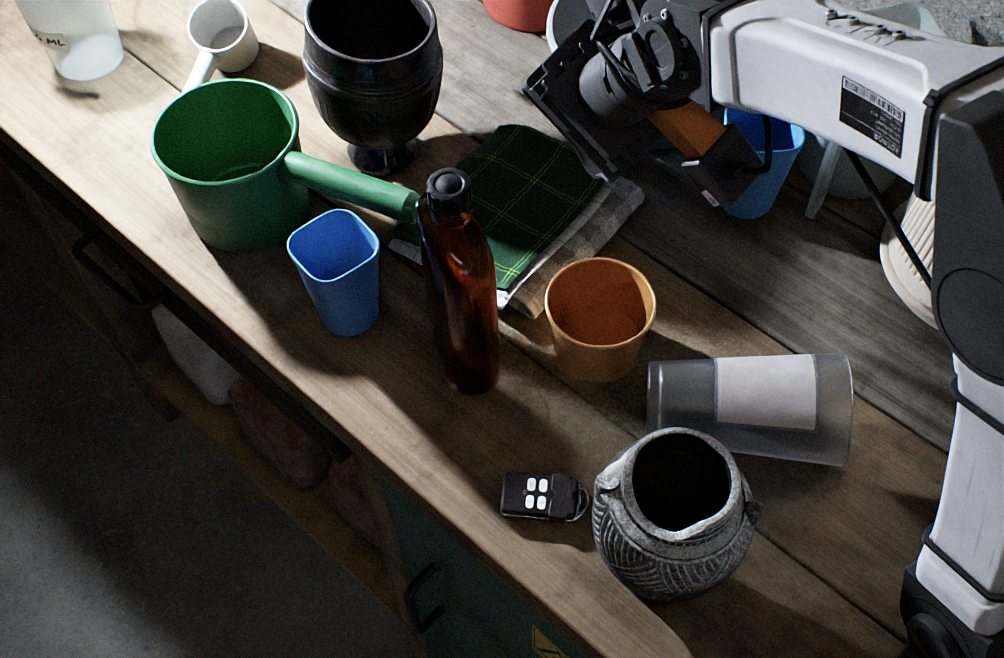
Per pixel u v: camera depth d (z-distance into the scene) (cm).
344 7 94.6
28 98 107.5
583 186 96.2
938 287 47.5
